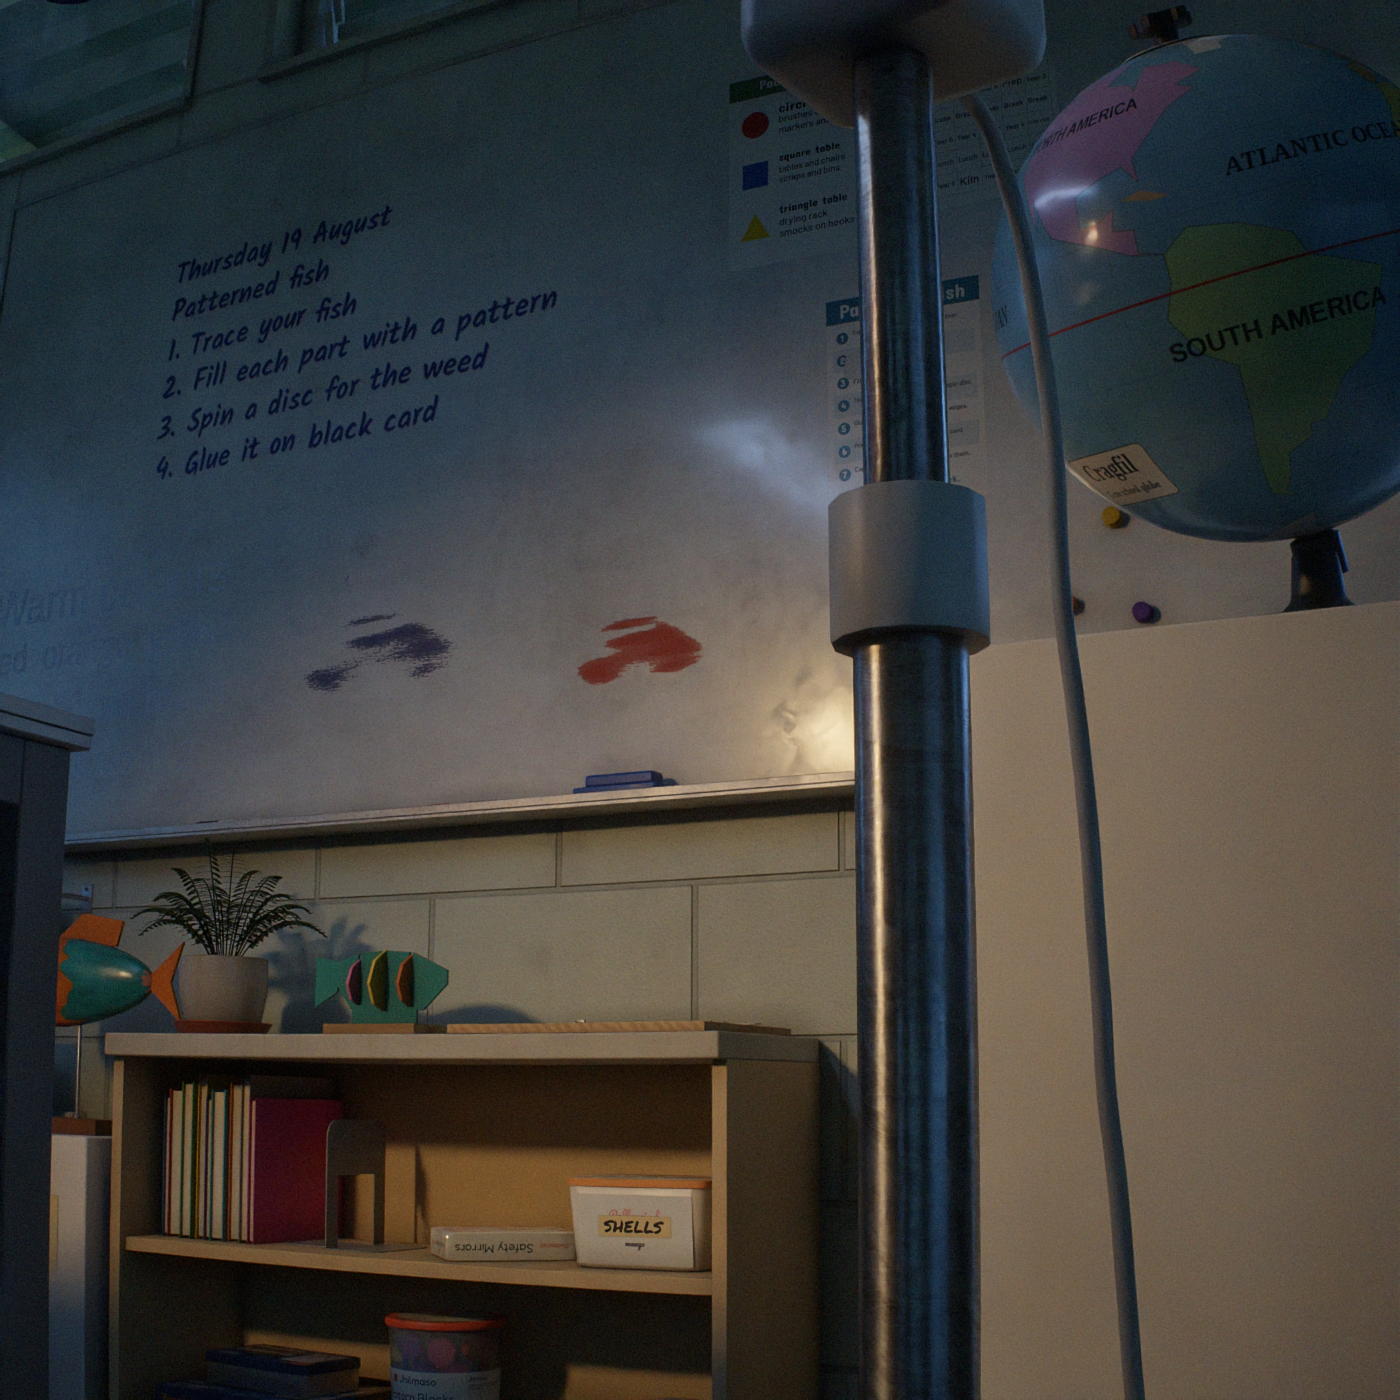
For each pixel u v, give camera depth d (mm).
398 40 2833
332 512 2676
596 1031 2027
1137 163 775
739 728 2315
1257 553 2065
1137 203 772
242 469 2774
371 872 2538
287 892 2597
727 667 2339
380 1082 2455
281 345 2790
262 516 2737
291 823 2522
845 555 489
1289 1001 710
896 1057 459
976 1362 448
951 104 2352
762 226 2444
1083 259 791
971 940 471
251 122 2921
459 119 2722
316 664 2635
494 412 2580
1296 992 709
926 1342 442
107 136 3097
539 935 2400
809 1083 2160
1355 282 748
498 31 2742
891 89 519
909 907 465
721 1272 1919
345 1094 2476
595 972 2353
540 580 2490
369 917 2525
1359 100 767
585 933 2371
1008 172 591
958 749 477
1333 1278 680
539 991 2384
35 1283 1169
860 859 479
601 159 2586
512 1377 2283
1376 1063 690
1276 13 2174
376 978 2266
